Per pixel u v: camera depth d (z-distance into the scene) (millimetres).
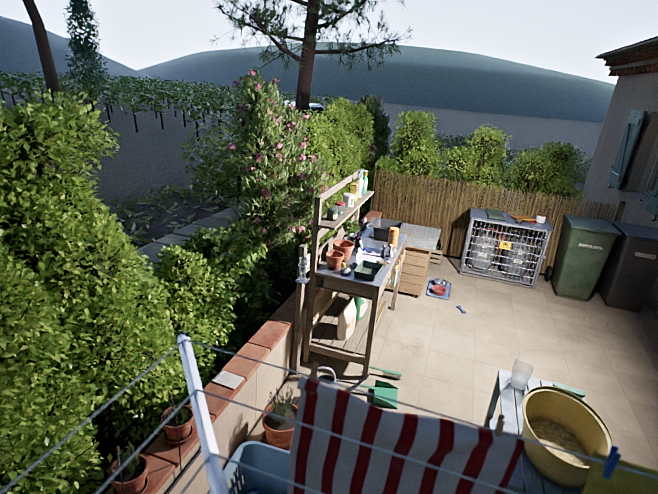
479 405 3211
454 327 4235
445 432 780
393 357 3686
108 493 1794
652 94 6245
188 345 944
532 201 5746
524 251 5210
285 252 3936
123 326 2148
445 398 3253
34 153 1739
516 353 3898
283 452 1725
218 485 696
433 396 3263
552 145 5597
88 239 1953
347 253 3372
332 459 918
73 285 1892
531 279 5418
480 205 5908
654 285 5047
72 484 1902
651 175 6293
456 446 775
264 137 3652
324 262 3385
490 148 5592
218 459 744
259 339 2919
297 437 925
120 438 2659
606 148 7840
